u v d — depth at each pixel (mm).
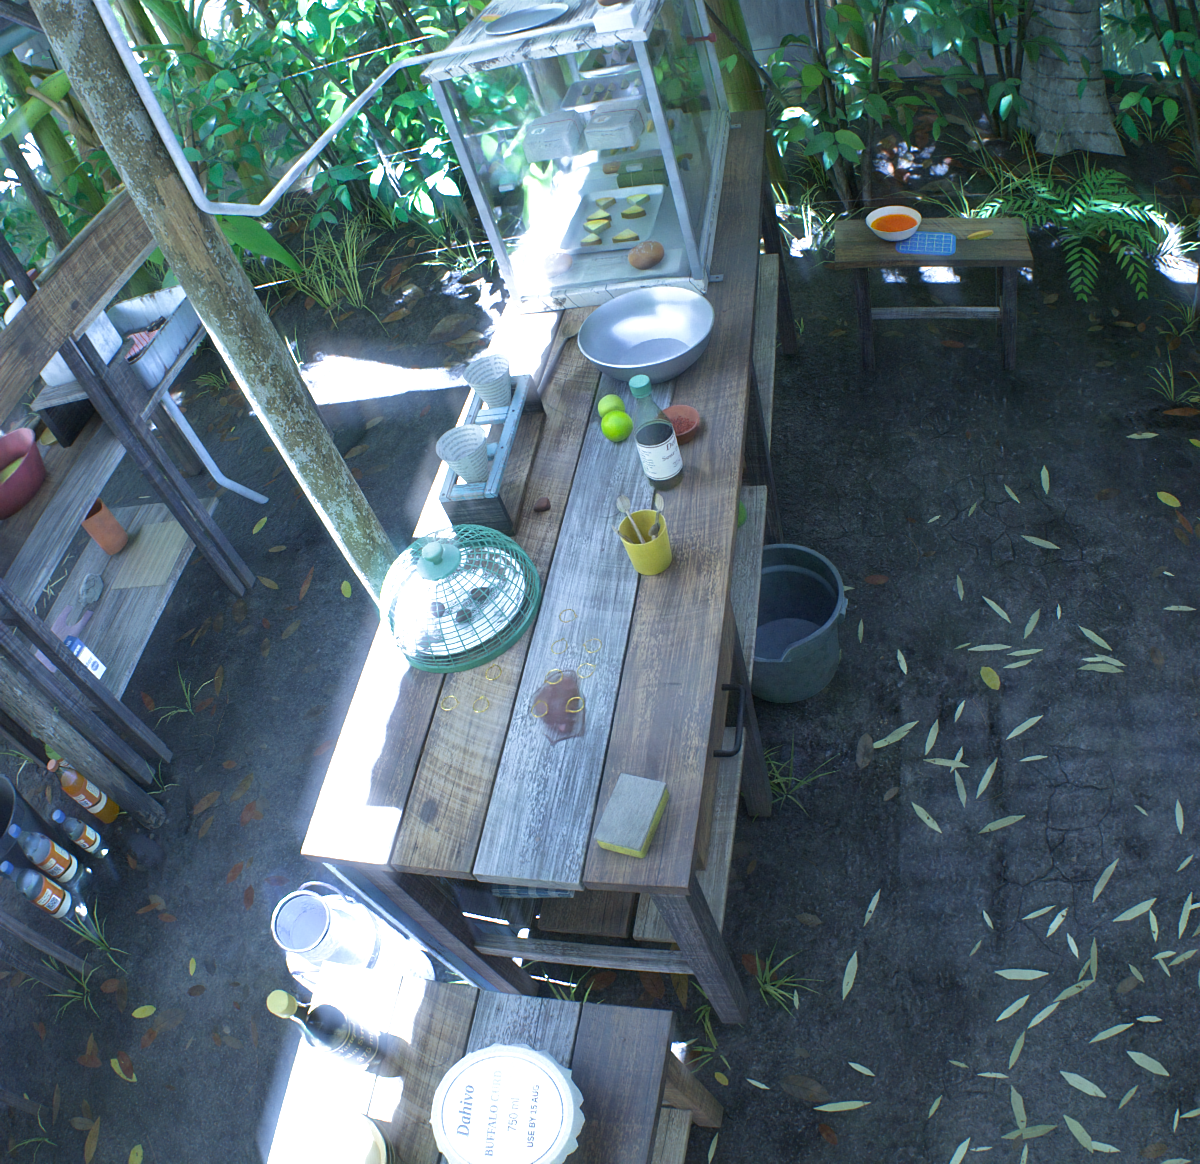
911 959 1741
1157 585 2110
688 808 1166
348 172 3850
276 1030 1977
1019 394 2657
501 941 1613
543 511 1575
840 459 2673
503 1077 1036
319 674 2665
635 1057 1085
